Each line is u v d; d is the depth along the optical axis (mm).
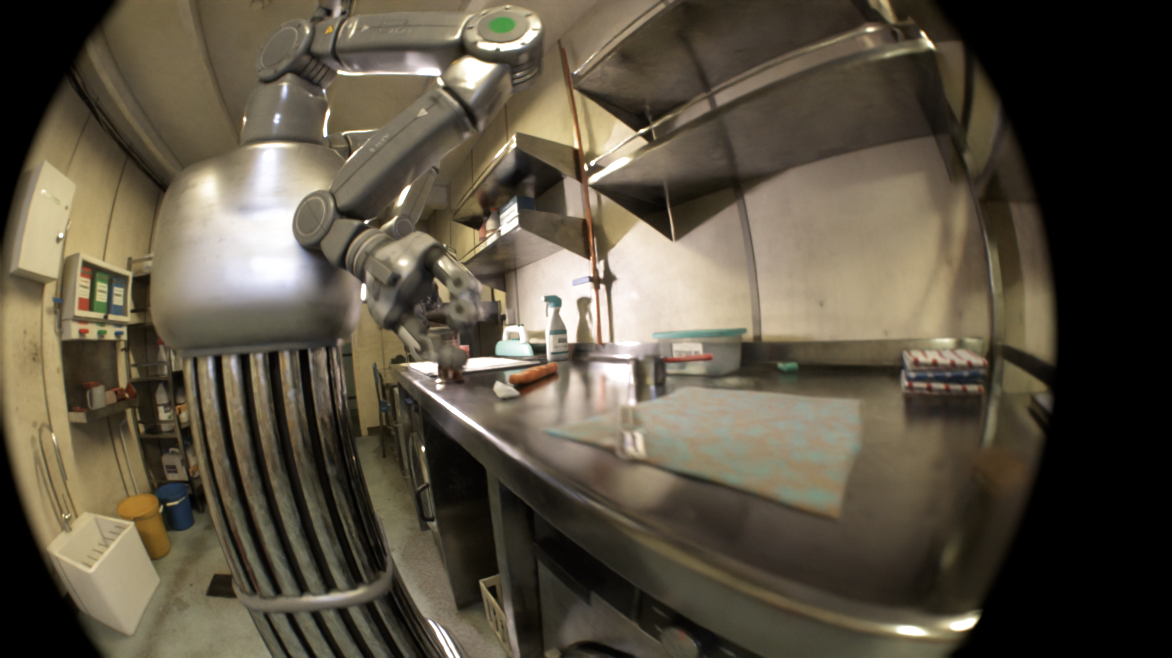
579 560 329
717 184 639
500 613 717
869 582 54
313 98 313
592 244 1086
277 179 298
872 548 70
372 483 2074
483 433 378
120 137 483
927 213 237
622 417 386
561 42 1130
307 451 359
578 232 1089
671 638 176
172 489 1052
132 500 669
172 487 1057
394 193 339
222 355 303
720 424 306
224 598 642
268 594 284
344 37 259
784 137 392
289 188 311
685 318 823
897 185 286
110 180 585
